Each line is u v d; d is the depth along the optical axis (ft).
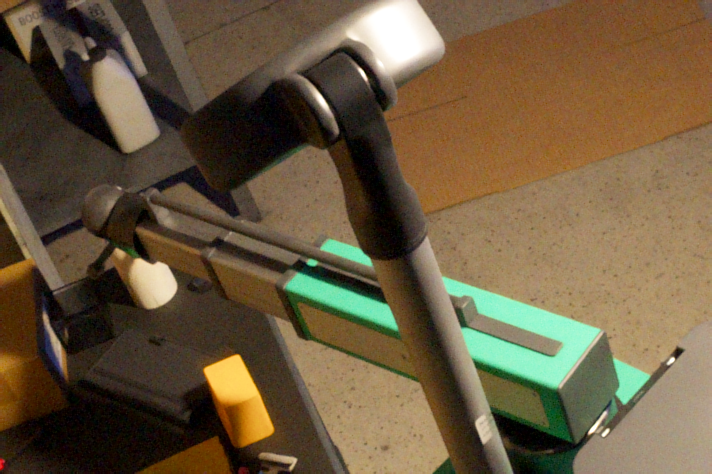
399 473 10.321
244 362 7.761
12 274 8.212
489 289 11.333
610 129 12.193
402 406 10.755
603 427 5.051
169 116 12.803
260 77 4.017
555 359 5.347
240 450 7.329
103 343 8.197
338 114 3.909
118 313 8.339
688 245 11.032
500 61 13.288
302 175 12.998
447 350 4.510
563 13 13.525
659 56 12.673
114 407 7.809
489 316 5.597
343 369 11.194
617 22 13.191
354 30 4.072
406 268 4.285
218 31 15.079
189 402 7.563
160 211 6.666
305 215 12.601
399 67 4.095
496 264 11.502
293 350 11.496
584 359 5.315
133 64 13.292
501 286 11.318
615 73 12.690
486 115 12.801
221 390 7.273
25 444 7.722
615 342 10.577
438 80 13.353
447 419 4.698
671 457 4.857
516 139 12.457
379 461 10.452
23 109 13.609
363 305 5.842
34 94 13.737
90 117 13.168
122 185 12.294
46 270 9.596
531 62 13.144
